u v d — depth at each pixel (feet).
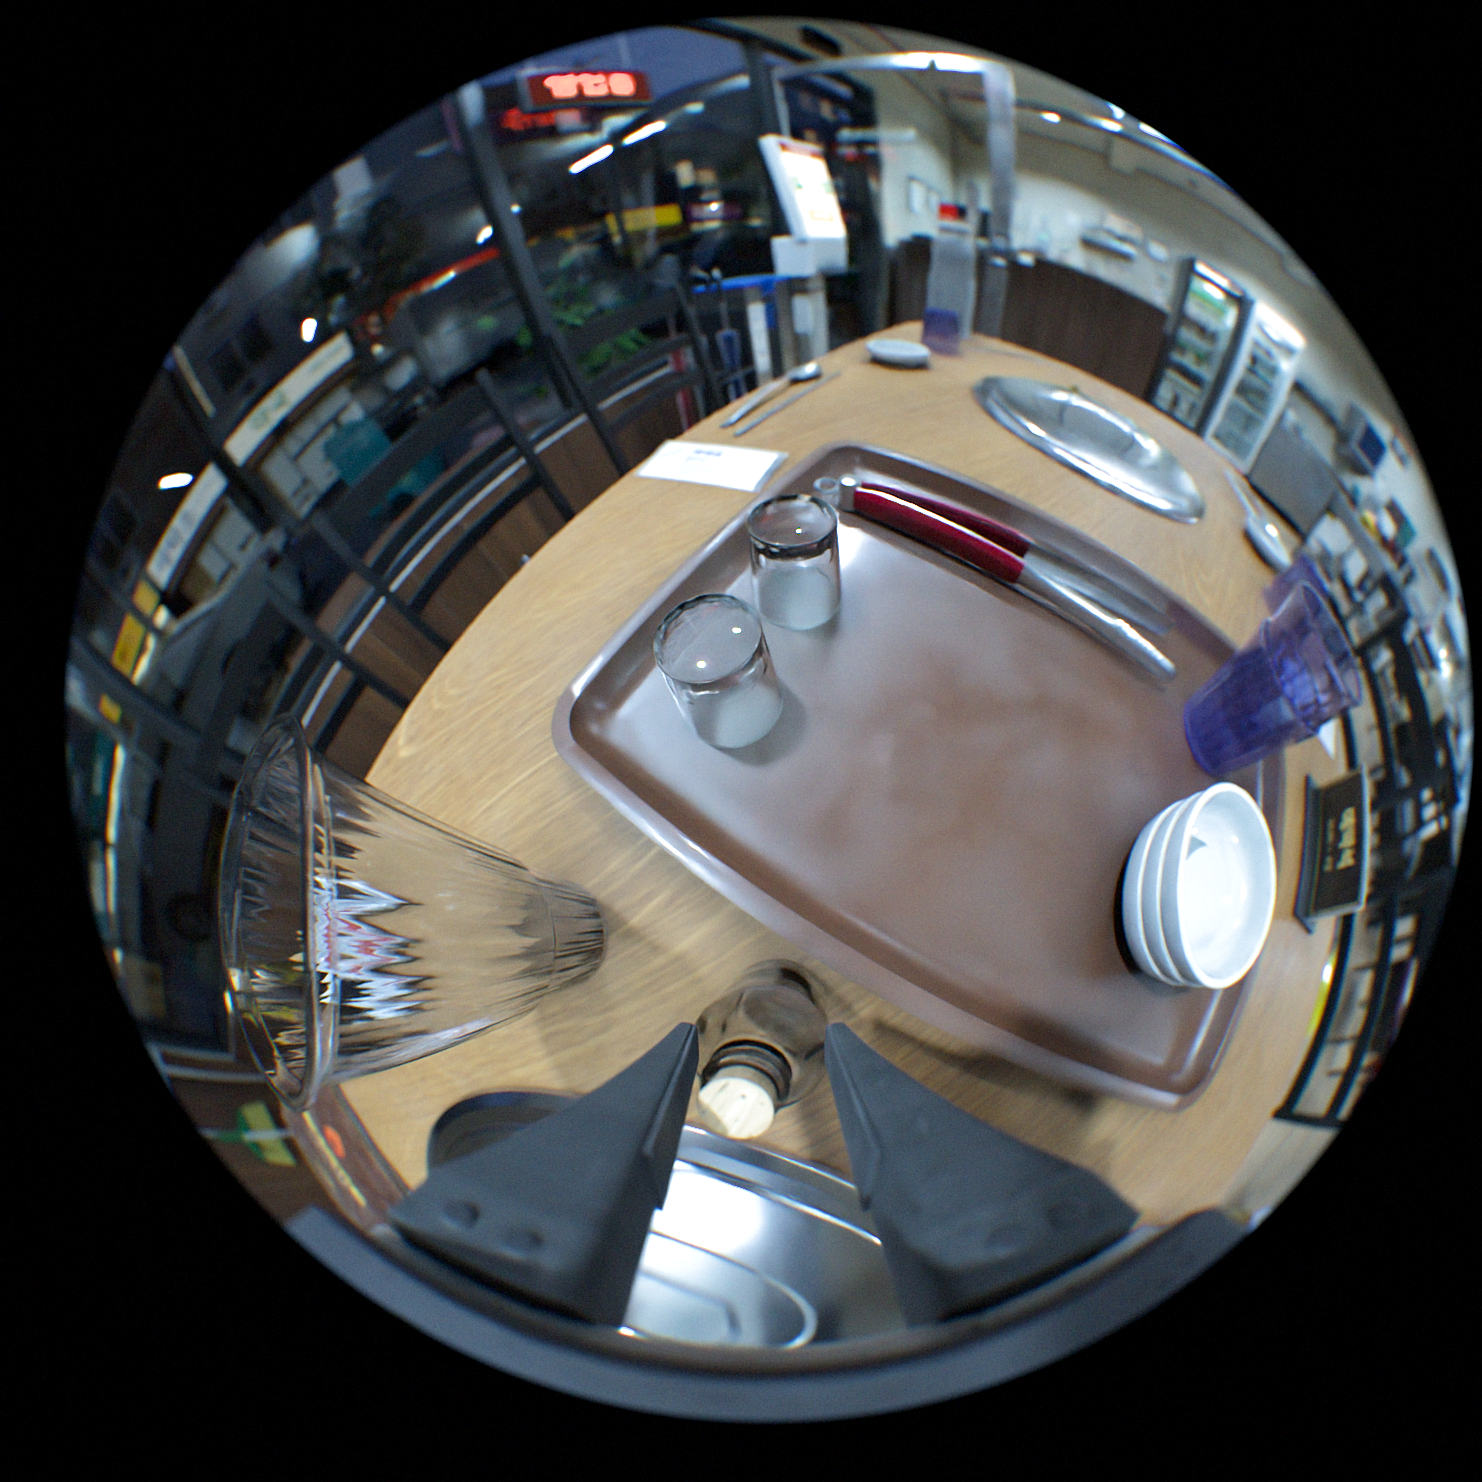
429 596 1.858
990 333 3.357
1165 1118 0.221
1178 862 0.313
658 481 1.006
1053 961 0.431
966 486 0.783
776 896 0.482
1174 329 3.269
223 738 0.795
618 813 0.615
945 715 0.614
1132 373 3.813
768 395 1.223
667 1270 0.203
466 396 1.437
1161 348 4.380
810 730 0.630
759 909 0.469
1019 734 0.585
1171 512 0.797
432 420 1.362
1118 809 0.505
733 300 2.691
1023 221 3.678
